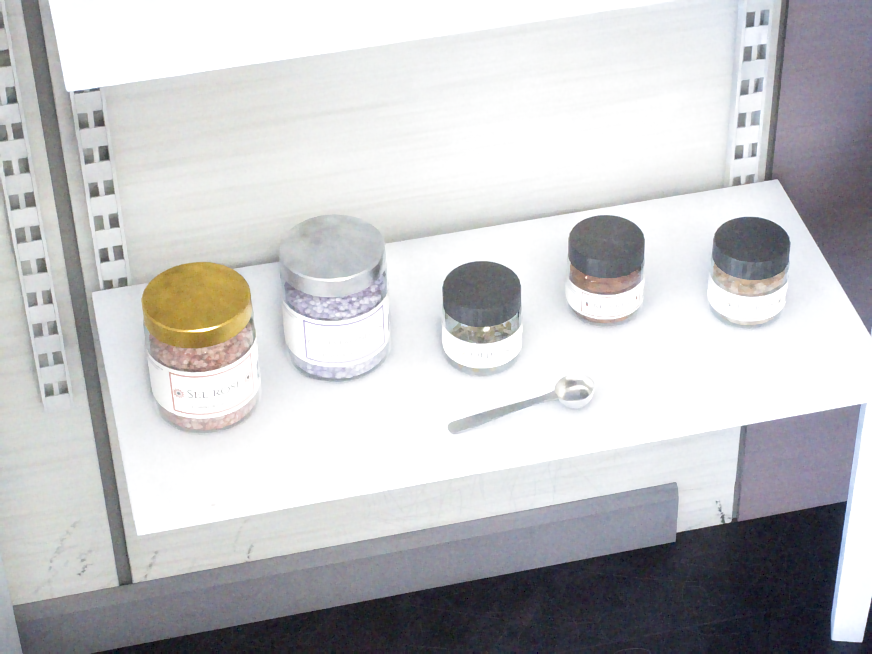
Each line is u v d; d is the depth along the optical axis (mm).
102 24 1337
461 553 2041
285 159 1720
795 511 2127
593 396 1638
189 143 1689
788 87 1792
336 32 1332
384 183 1758
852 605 1970
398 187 1763
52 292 1734
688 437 2027
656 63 1745
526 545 2054
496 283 1636
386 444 1603
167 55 1314
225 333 1560
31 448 1849
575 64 1727
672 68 1752
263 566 1996
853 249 1924
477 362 1645
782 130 1819
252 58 1330
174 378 1581
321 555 2004
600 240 1672
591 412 1625
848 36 1772
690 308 1711
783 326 1693
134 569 1968
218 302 1572
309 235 1628
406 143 1737
